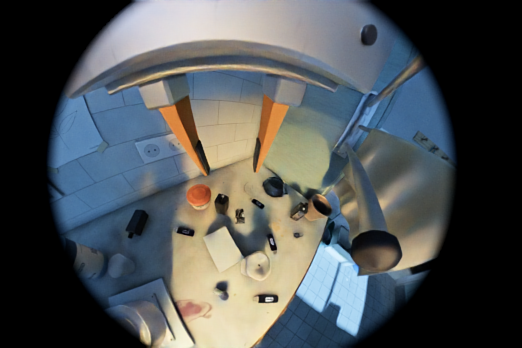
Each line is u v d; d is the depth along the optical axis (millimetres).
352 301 427
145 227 226
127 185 230
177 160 347
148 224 237
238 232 313
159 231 237
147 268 146
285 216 398
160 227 247
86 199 115
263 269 189
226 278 196
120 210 220
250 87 370
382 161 133
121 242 155
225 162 560
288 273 226
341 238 1045
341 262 816
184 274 175
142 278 121
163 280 139
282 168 564
